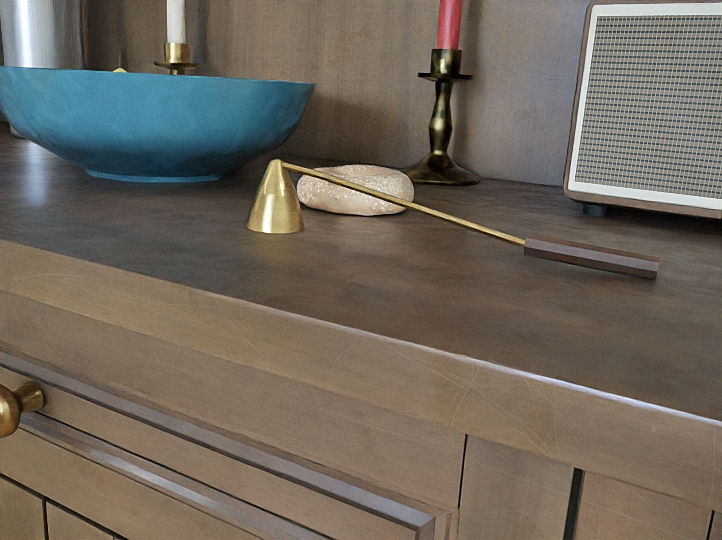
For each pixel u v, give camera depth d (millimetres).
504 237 356
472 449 256
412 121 721
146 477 364
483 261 353
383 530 288
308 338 259
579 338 248
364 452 283
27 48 791
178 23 784
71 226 382
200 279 295
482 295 294
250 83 497
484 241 400
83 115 477
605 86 470
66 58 813
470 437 255
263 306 268
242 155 551
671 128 452
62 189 497
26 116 497
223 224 408
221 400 319
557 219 483
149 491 362
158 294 296
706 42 431
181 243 357
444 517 275
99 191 497
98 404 371
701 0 432
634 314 279
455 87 689
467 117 689
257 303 270
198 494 348
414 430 268
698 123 442
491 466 253
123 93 465
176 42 788
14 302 388
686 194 455
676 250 403
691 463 197
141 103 472
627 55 458
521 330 253
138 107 473
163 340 331
